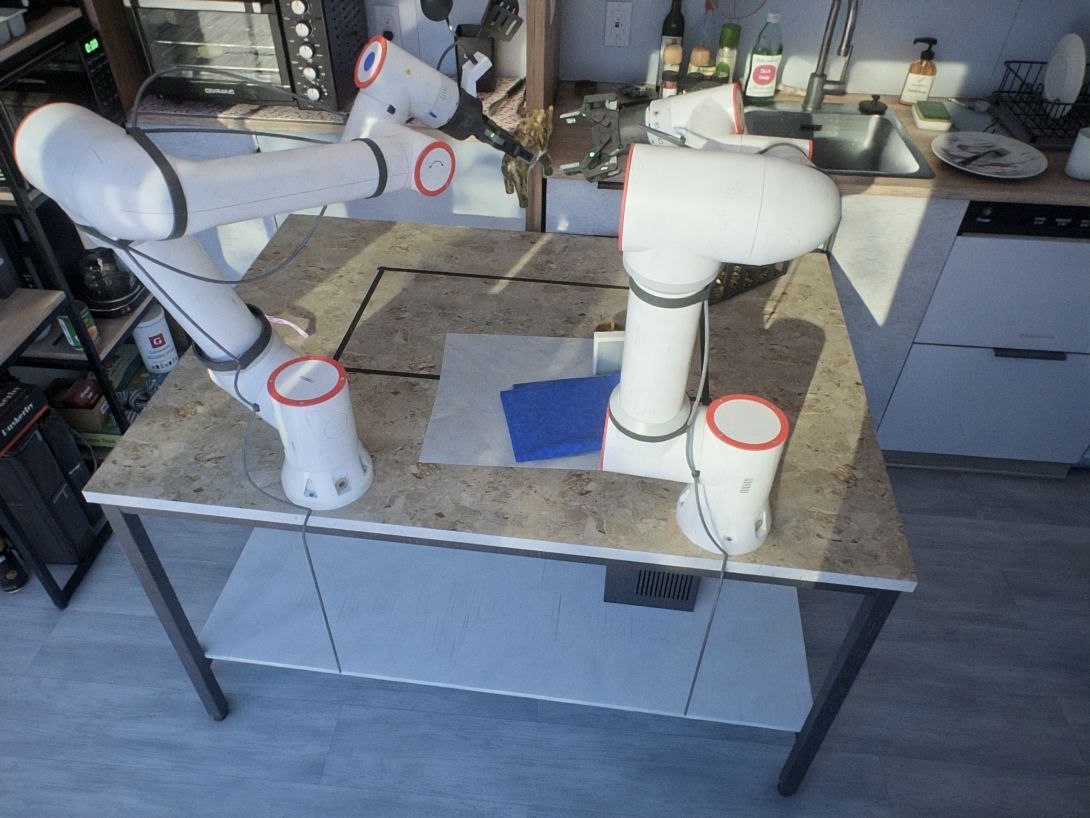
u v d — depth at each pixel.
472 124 1.271
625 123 1.302
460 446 1.399
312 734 1.809
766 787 1.735
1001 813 1.704
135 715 1.837
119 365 2.514
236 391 1.205
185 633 1.609
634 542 1.246
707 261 0.880
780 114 2.197
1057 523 2.309
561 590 1.837
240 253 2.387
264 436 1.413
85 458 2.388
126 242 0.950
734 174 0.819
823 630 2.030
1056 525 2.304
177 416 1.448
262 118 2.109
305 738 1.801
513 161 1.352
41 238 1.862
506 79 2.344
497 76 2.365
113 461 1.362
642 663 1.701
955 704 1.886
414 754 1.777
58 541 2.077
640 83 2.334
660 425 1.104
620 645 1.732
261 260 1.852
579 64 2.322
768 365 1.585
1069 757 1.797
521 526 1.267
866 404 1.501
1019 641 2.016
